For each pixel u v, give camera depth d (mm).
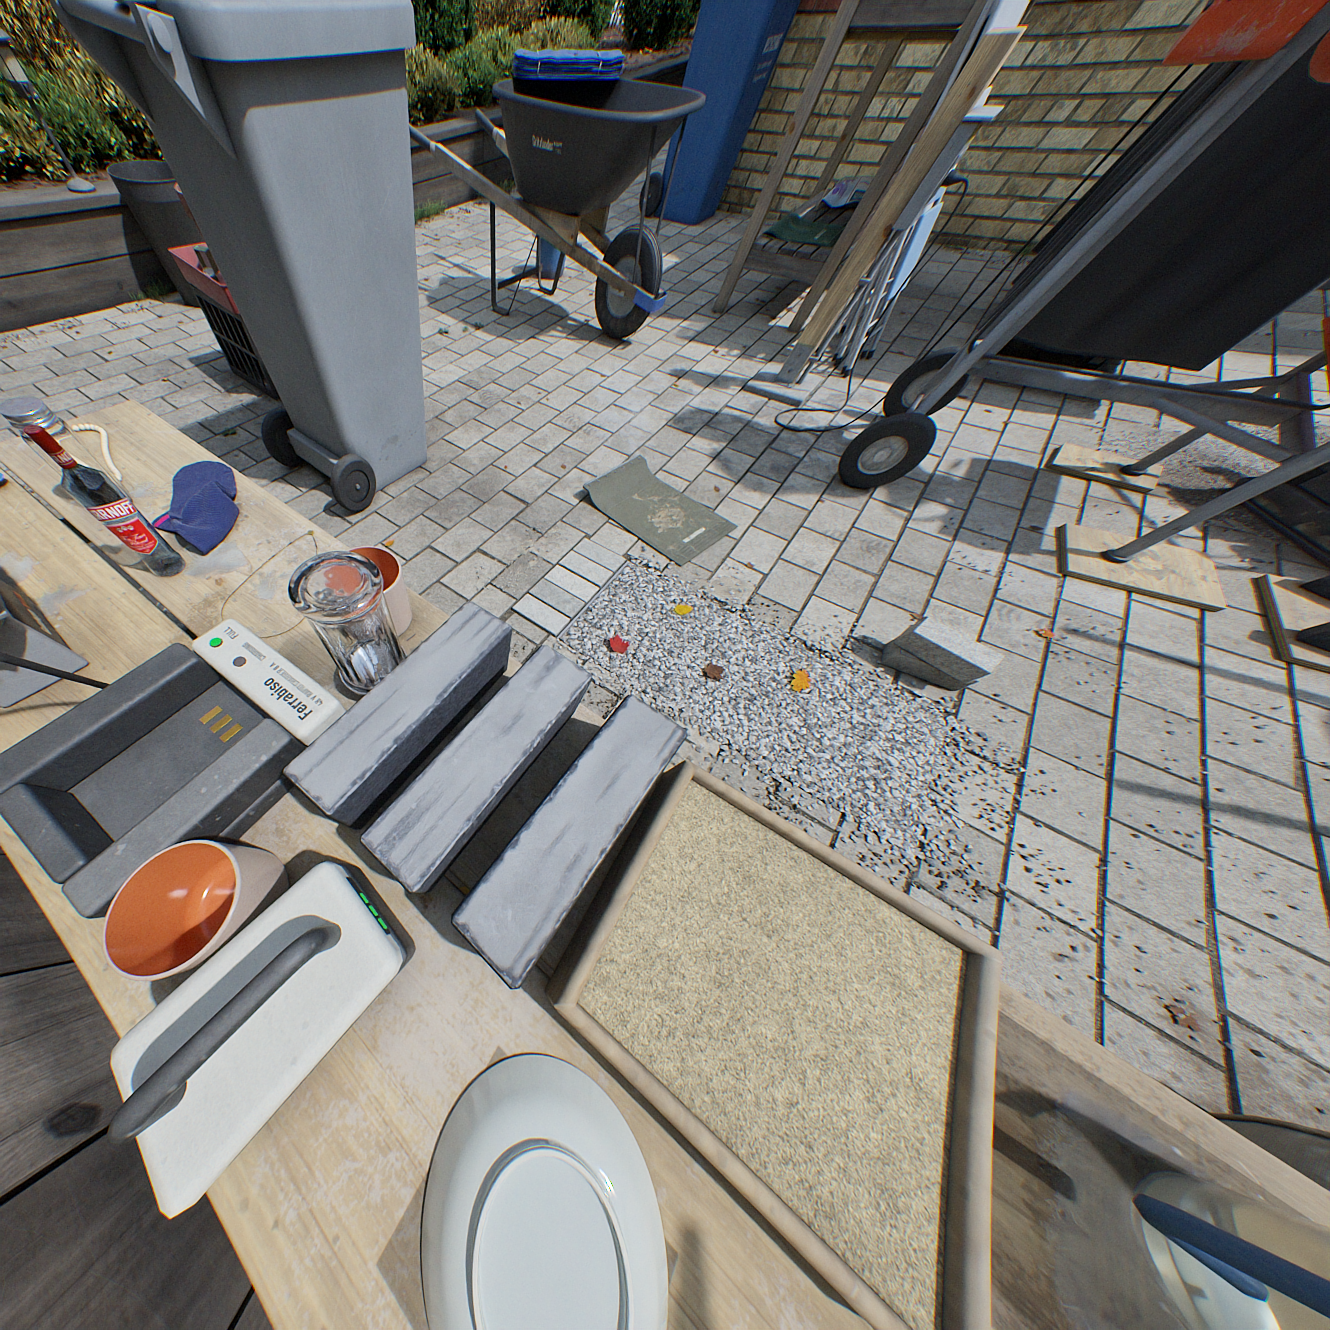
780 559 1449
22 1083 252
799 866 301
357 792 285
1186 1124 272
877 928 283
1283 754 1100
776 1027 255
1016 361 1423
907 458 1503
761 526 1533
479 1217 218
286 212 932
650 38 5348
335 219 1003
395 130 998
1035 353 2173
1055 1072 280
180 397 1907
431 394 1998
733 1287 232
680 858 302
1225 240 1588
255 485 577
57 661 397
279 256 981
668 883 293
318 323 1099
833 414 1922
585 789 282
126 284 2336
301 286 1028
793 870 300
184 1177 190
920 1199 225
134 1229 239
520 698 317
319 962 228
